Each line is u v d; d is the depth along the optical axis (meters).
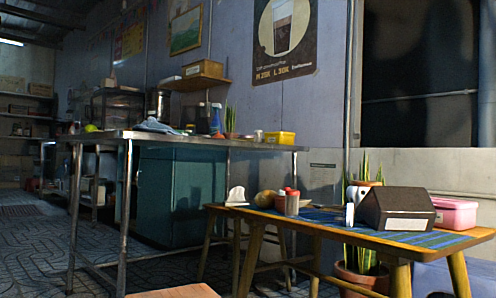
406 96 2.414
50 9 5.176
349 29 1.782
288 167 2.050
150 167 2.415
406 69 2.423
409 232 0.782
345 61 1.790
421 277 1.147
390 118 2.493
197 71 2.426
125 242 1.144
